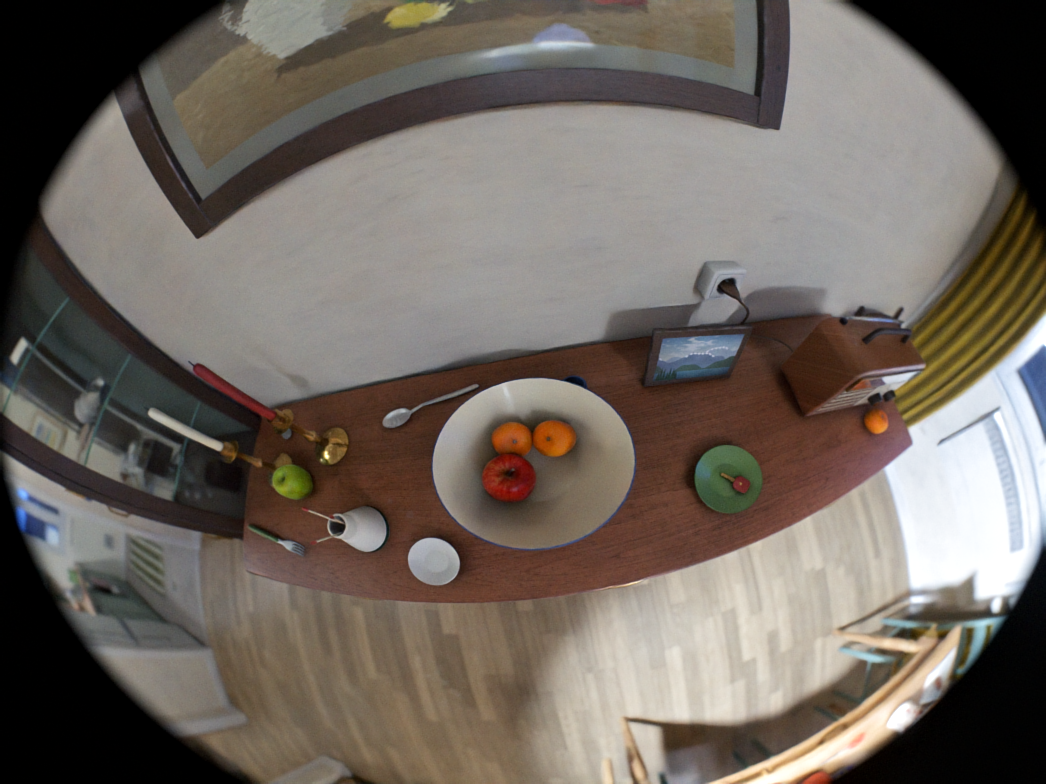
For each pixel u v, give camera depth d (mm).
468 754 404
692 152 245
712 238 377
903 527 675
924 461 634
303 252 295
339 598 965
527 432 427
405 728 496
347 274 350
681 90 154
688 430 448
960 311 324
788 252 397
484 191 287
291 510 426
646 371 473
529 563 361
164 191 98
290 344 440
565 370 543
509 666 775
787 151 212
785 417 430
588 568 348
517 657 803
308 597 951
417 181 257
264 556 365
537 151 247
